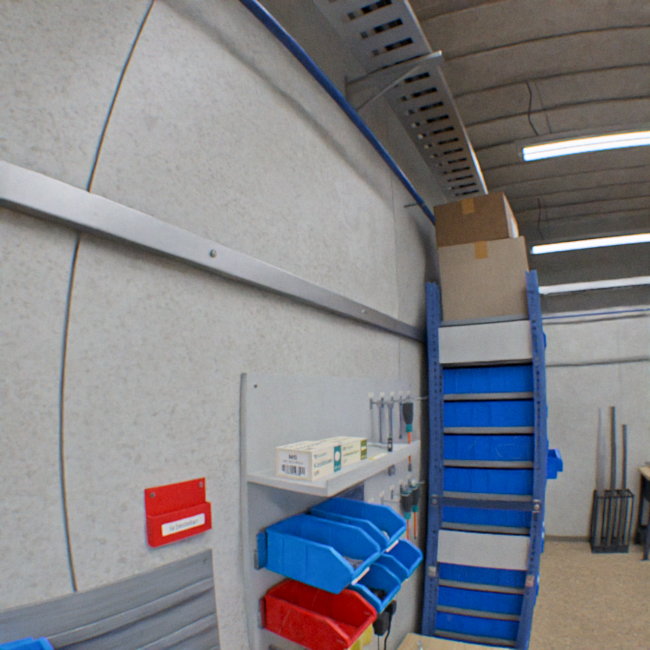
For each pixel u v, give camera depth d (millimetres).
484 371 1289
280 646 553
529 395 1187
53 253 336
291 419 660
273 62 709
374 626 773
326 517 647
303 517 626
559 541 3322
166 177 473
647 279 3020
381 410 1011
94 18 348
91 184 376
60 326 341
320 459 532
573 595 2240
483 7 1366
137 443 410
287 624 500
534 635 1864
